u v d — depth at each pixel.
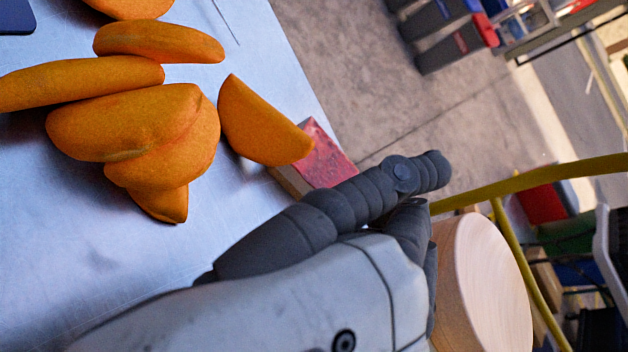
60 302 0.210
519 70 5.596
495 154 3.577
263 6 0.427
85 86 0.215
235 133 0.317
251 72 0.377
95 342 0.090
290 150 0.309
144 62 0.233
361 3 2.744
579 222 3.373
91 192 0.240
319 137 0.367
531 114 5.143
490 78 4.370
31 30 0.246
